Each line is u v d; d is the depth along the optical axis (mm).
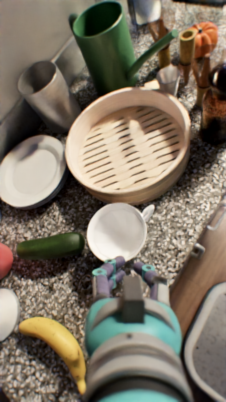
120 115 515
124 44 468
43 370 377
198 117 473
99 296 189
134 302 142
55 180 483
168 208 419
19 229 500
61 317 401
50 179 501
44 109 494
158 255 392
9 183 528
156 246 399
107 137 502
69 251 403
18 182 527
